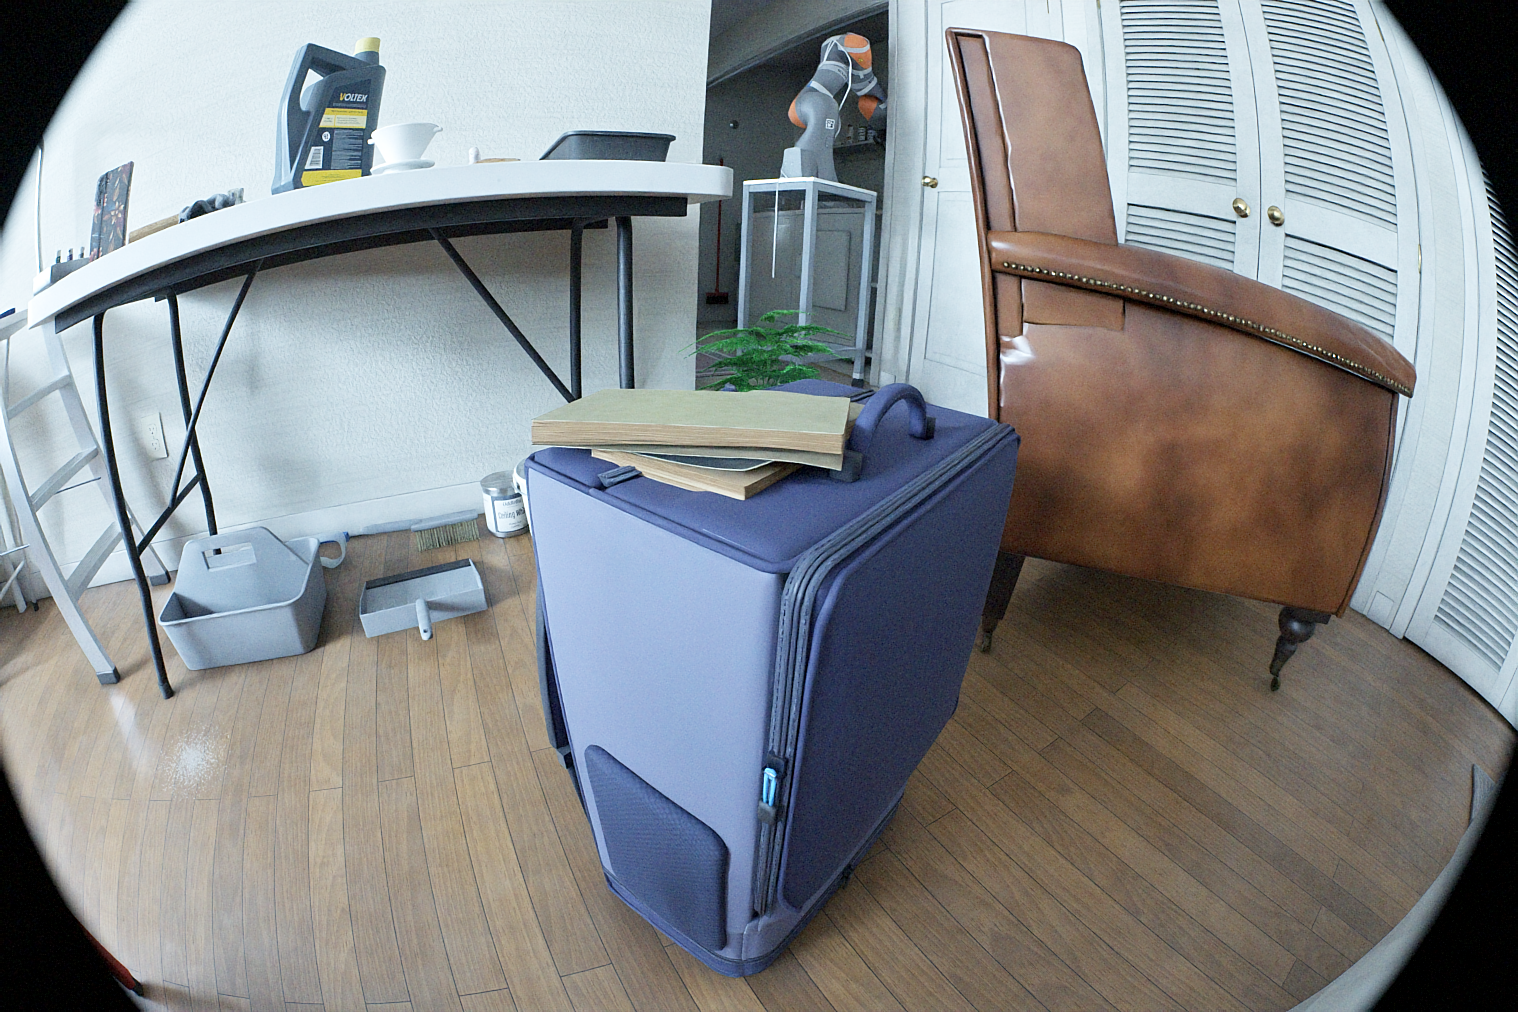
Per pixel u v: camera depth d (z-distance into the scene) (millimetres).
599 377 1408
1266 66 829
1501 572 436
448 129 992
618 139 709
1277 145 936
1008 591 921
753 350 1338
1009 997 396
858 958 466
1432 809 322
